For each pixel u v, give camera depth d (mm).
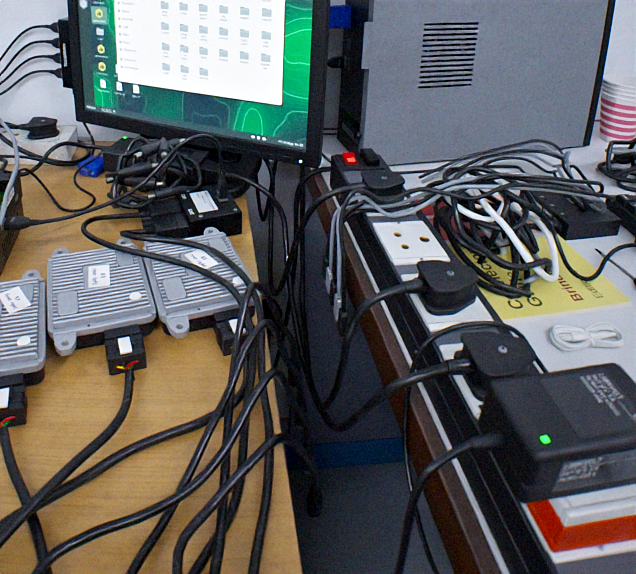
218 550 236
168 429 322
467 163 631
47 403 346
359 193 525
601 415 194
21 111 817
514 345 289
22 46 791
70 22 721
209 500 259
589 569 184
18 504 271
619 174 583
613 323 378
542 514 198
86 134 829
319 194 625
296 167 852
